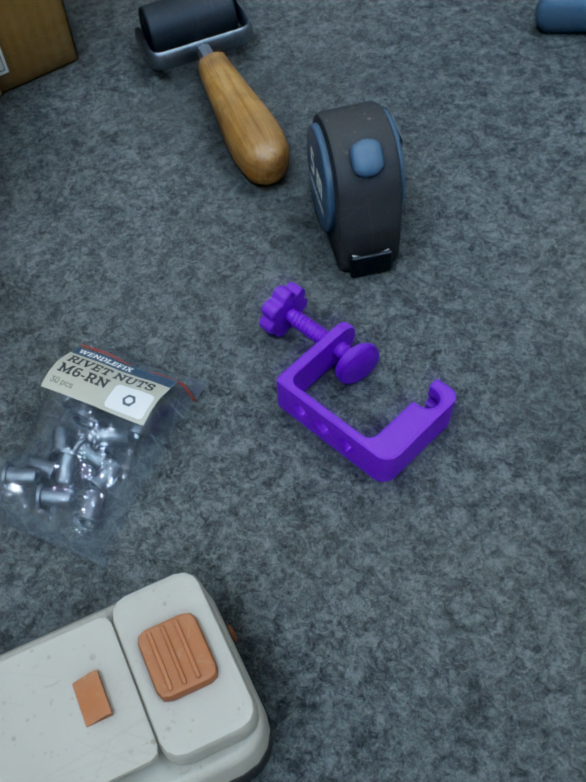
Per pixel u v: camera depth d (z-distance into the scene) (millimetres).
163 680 268
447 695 309
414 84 505
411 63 516
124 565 355
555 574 328
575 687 304
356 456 359
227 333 417
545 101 481
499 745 297
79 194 490
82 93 544
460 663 314
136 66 553
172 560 353
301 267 435
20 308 445
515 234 428
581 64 494
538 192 442
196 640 274
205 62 503
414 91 501
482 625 321
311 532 352
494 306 405
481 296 409
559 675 307
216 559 351
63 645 286
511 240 426
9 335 436
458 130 477
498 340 393
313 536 351
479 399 377
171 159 496
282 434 380
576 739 295
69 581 354
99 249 462
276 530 354
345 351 383
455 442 366
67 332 432
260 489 366
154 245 458
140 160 499
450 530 344
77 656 283
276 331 403
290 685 318
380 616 328
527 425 366
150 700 270
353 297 419
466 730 301
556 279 409
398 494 356
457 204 445
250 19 565
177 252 453
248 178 468
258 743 275
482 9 537
